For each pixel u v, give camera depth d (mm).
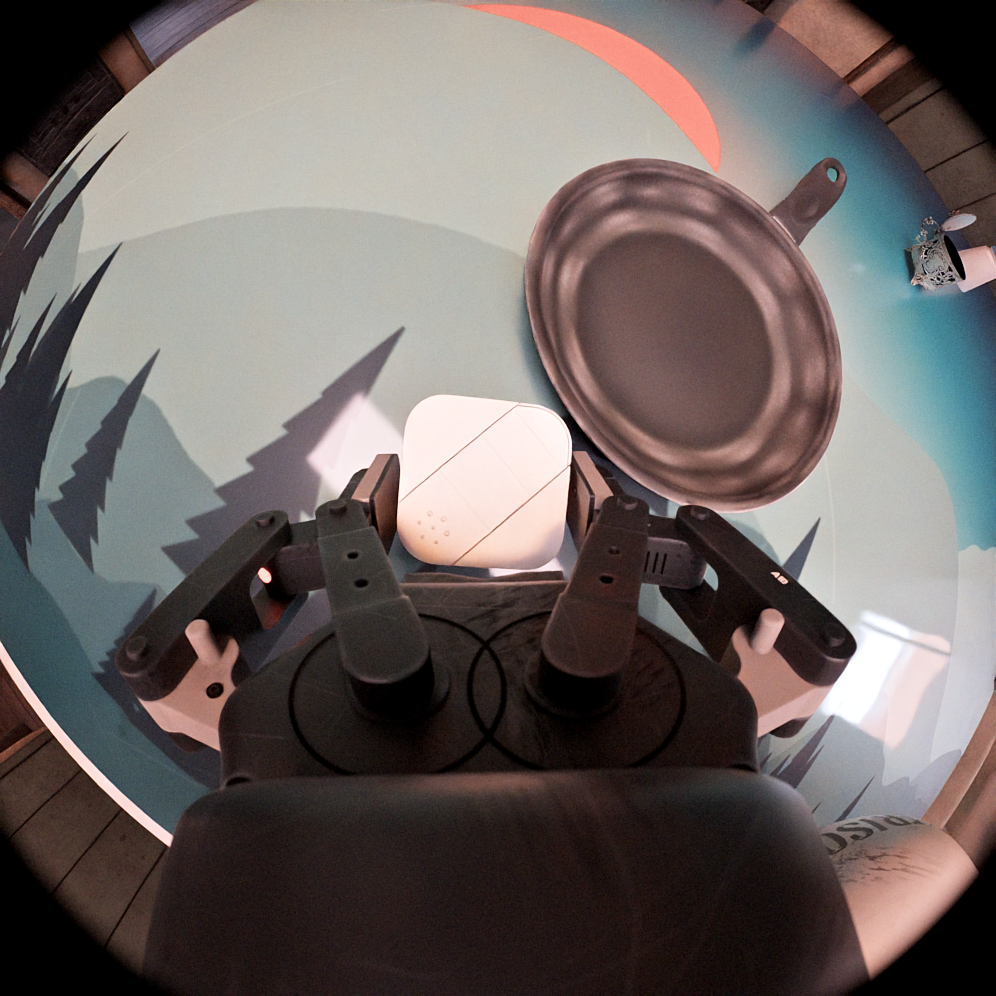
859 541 250
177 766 191
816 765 260
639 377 215
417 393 205
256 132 180
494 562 126
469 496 124
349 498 117
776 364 226
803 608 66
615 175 178
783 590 72
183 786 191
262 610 93
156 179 169
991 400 301
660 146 217
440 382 206
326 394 199
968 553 291
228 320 189
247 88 173
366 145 192
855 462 246
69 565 176
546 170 208
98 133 145
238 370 191
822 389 206
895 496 257
